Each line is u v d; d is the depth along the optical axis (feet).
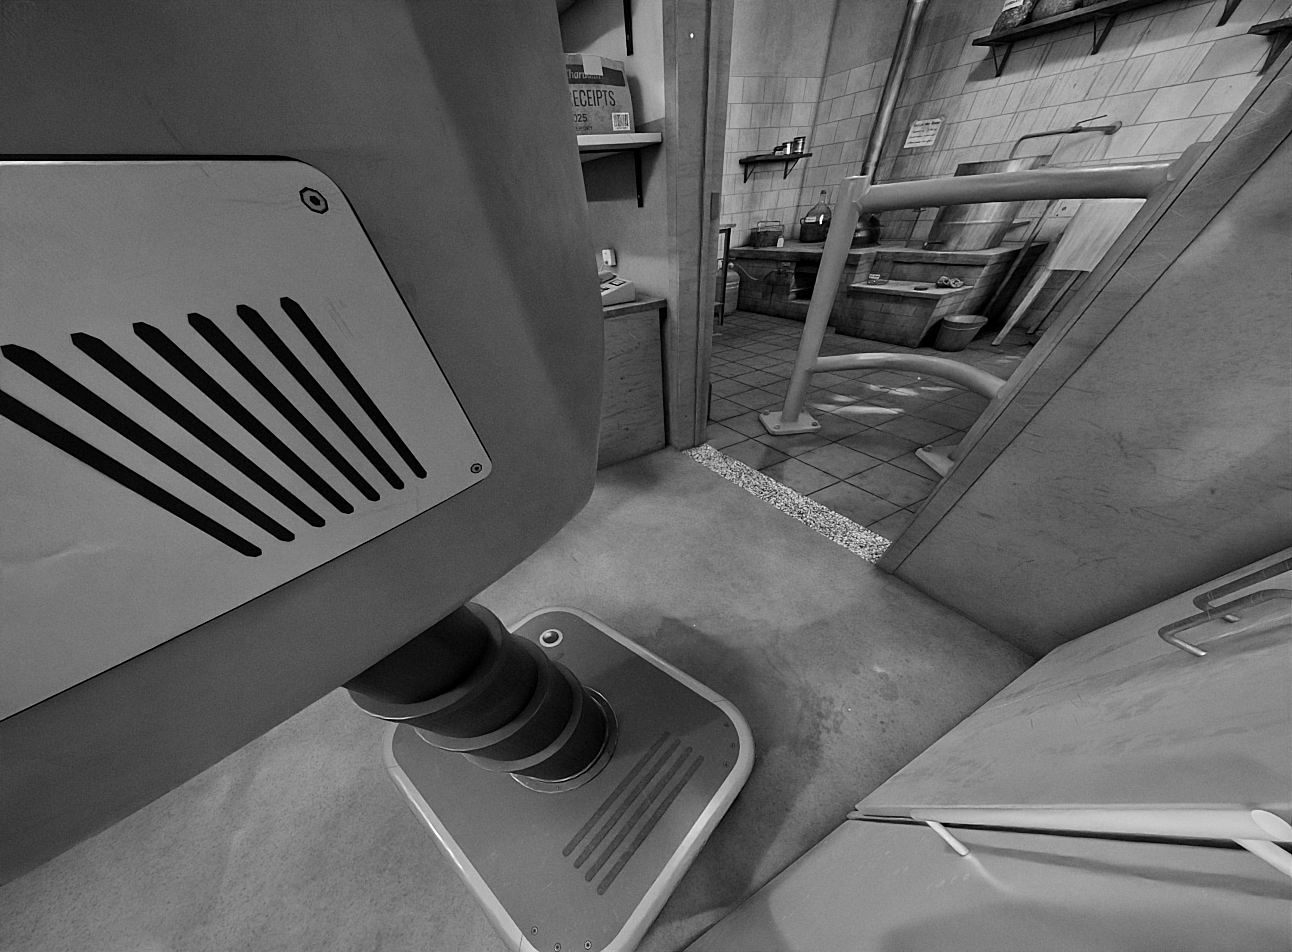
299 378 0.296
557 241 0.458
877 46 8.750
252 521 0.319
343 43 0.245
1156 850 0.776
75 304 0.210
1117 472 2.106
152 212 0.214
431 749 2.215
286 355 0.284
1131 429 1.978
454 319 0.374
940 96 8.383
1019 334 8.920
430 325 0.357
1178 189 1.525
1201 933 0.590
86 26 0.180
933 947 0.903
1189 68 6.122
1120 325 1.829
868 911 1.216
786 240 12.454
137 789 0.377
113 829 2.627
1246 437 1.709
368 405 0.341
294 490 0.331
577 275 0.512
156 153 0.209
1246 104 1.341
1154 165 2.909
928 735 2.695
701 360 4.872
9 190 0.183
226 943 2.159
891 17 8.352
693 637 3.434
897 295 8.408
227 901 2.296
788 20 8.719
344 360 0.313
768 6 8.399
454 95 0.307
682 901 2.152
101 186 0.199
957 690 2.914
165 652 0.328
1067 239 6.807
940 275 8.475
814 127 10.507
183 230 0.225
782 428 6.092
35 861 0.357
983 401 6.493
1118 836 0.905
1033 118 7.562
